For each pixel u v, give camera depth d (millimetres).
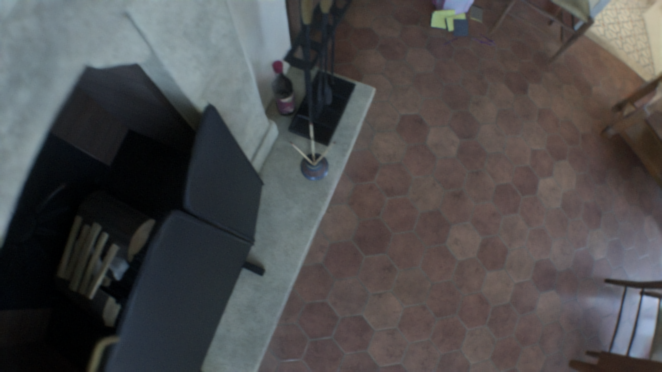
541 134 1522
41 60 223
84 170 922
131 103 724
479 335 1297
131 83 572
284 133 1107
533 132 1522
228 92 667
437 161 1464
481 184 1447
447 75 1572
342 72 1552
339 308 1311
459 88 1557
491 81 1578
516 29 1679
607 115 1580
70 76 268
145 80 548
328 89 1044
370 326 1298
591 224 1423
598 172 1490
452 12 1568
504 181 1455
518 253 1381
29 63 210
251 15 730
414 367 1263
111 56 328
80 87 774
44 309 892
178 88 506
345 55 1576
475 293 1337
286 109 1061
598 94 1611
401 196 1423
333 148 1100
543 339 1293
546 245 1392
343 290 1328
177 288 558
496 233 1399
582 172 1485
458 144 1487
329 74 1131
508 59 1620
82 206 881
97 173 992
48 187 783
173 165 1072
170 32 407
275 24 883
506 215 1419
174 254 500
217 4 480
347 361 1263
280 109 1065
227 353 943
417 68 1573
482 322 1309
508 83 1581
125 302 887
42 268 834
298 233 1035
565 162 1493
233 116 743
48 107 256
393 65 1572
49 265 866
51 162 766
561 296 1339
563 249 1390
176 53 444
